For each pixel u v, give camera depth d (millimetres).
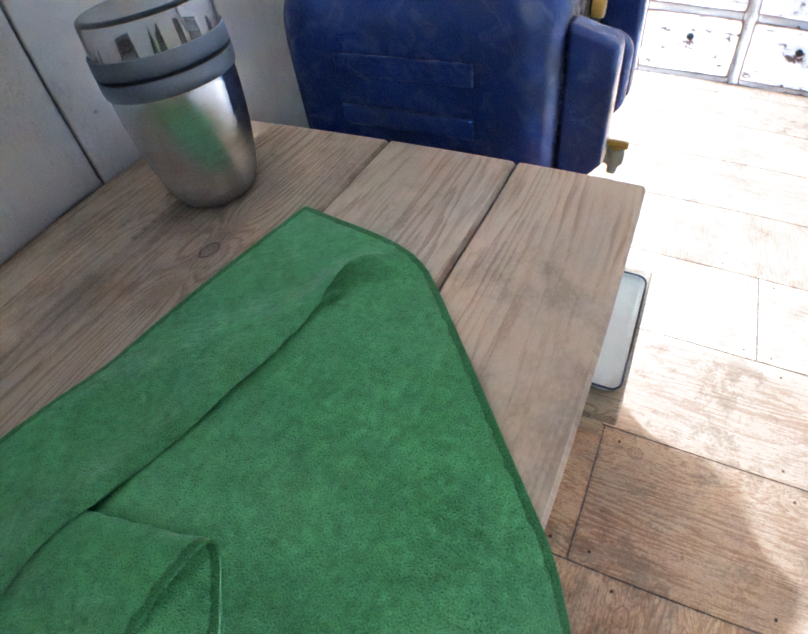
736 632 803
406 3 481
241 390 290
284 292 341
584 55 454
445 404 271
